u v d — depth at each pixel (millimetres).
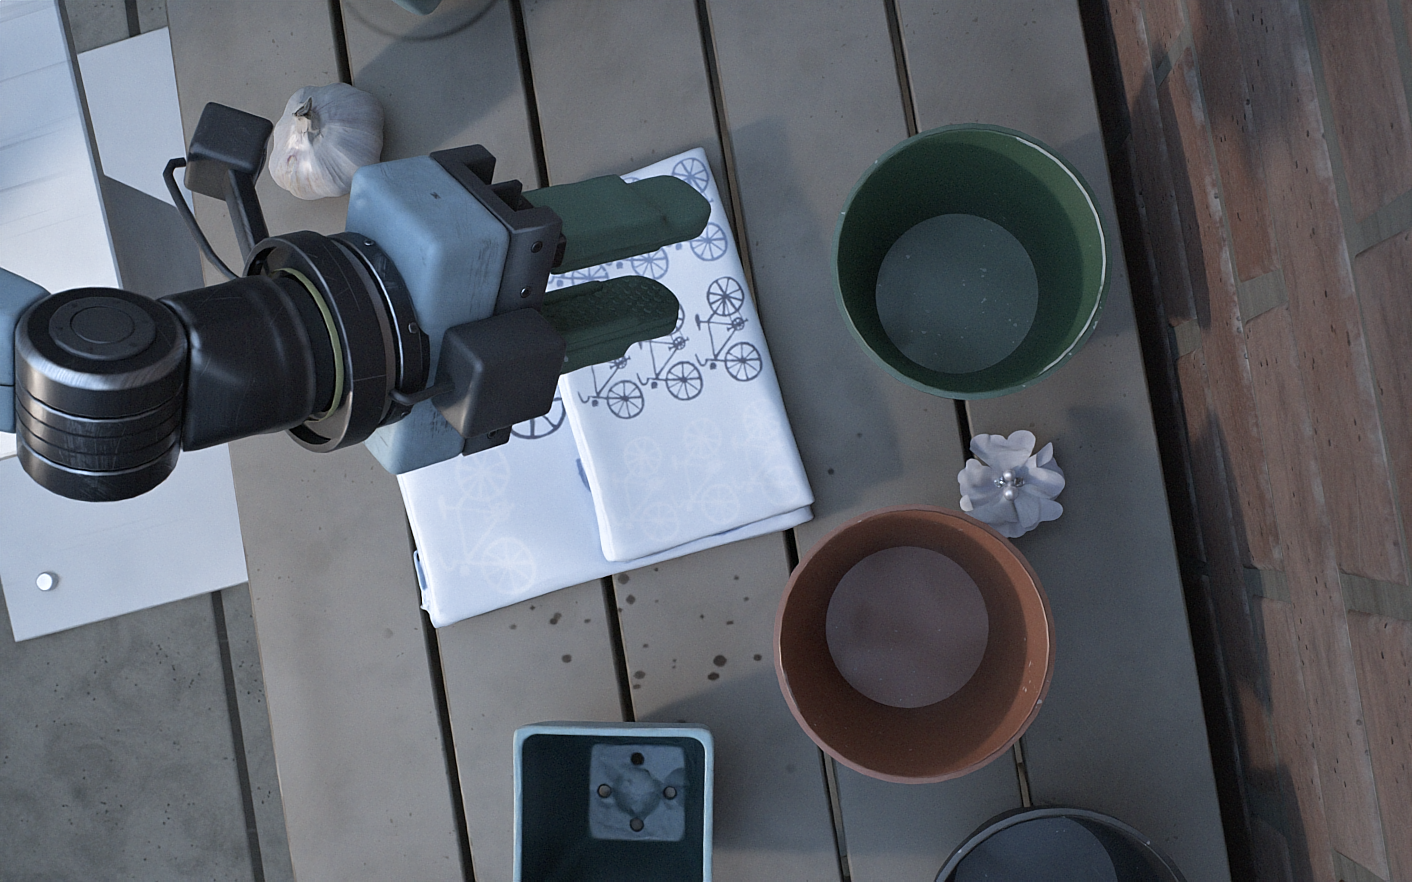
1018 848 774
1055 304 746
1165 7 685
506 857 801
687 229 580
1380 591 528
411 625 810
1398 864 548
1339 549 555
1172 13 674
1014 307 782
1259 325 616
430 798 806
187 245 1427
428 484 798
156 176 1601
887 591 784
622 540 781
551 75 811
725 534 785
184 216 529
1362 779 574
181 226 1424
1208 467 751
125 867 1595
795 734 789
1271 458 630
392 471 546
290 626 816
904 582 783
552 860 762
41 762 1608
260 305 484
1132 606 775
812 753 788
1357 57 461
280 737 815
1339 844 619
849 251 710
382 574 812
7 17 846
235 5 829
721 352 781
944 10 793
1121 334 779
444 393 522
